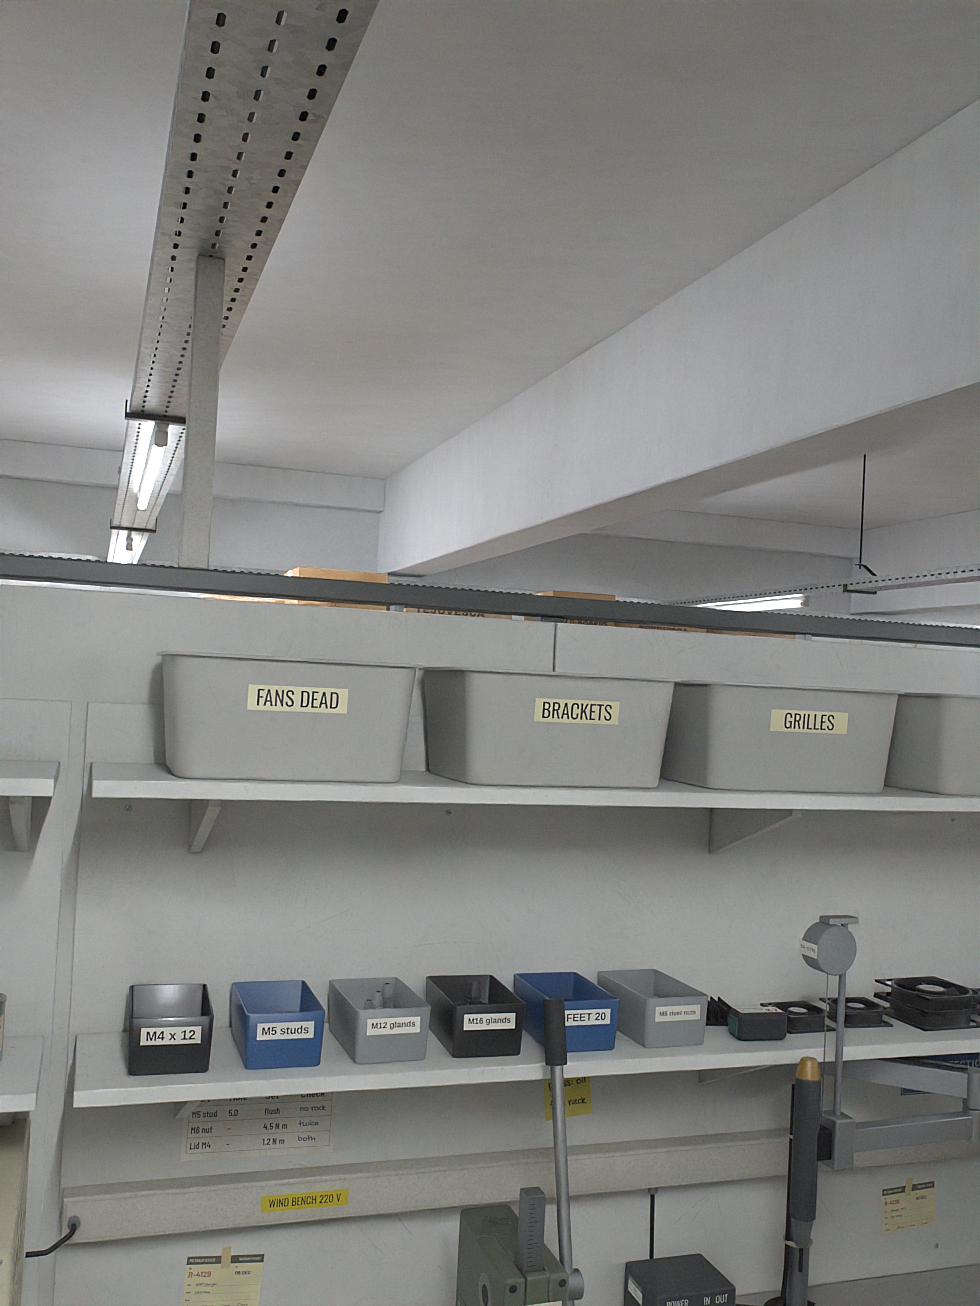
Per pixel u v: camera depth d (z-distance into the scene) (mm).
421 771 1712
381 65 2456
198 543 1655
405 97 2585
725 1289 1739
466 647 1766
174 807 1619
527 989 1678
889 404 2688
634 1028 1661
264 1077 1439
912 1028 1805
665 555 8161
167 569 1630
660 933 1851
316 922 1680
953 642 2047
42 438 6645
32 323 4426
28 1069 1426
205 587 1646
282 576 1681
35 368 5092
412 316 4117
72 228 3451
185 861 1623
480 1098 1755
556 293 3806
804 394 3018
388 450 6499
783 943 1921
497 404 5327
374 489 7390
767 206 3059
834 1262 1947
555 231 3294
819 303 2977
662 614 1870
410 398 5296
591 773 1559
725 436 3390
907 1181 1992
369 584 1720
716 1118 1880
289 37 1087
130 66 2510
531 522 4873
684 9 2203
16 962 1554
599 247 3396
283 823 1666
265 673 1415
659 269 3547
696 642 1889
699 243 3330
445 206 3160
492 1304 1368
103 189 3160
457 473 5928
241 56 1125
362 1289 1696
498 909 1766
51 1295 1575
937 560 7762
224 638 1654
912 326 2626
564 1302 1357
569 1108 1799
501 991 1668
